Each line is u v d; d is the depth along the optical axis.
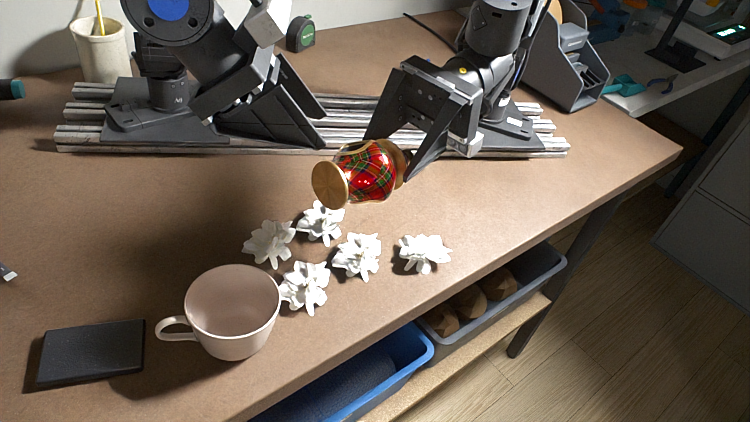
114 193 0.734
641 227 2.410
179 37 0.358
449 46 1.303
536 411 1.616
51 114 0.836
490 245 0.796
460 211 0.842
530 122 1.004
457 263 0.755
